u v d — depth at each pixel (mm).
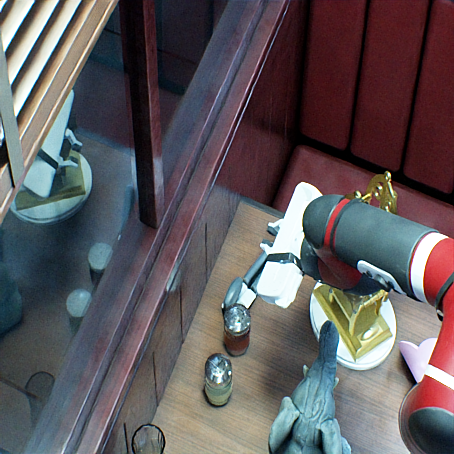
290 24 2611
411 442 1640
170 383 2317
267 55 2429
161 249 2121
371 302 2269
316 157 3009
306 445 2074
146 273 2067
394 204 2107
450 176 2871
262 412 2283
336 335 2075
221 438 2253
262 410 2286
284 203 2930
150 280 2083
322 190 2952
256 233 2514
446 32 2602
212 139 2257
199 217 2205
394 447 2241
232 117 2287
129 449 2146
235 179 2456
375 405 2291
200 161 2228
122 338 2021
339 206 1768
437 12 2580
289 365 2340
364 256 1683
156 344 2146
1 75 1079
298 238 2031
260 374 2329
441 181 2892
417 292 1599
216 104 2253
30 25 1149
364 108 2859
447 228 2890
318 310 2388
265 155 2712
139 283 2038
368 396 2302
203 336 2376
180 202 2175
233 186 2454
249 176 2592
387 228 1656
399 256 1615
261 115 2551
